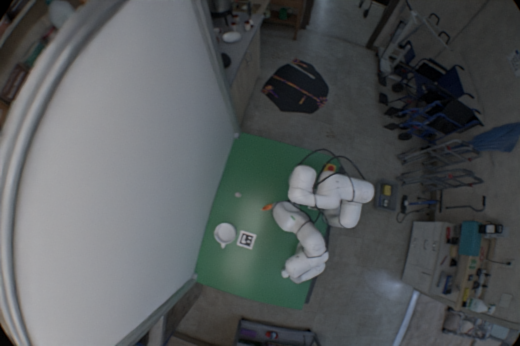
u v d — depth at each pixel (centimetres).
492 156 97.4
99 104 21.9
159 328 75.0
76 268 21.0
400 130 199.8
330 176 53.4
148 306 49.0
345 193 53.4
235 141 116.1
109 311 29.2
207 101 62.6
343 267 167.0
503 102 79.5
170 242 61.4
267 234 104.4
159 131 41.1
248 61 136.1
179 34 34.0
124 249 35.7
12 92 21.8
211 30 42.1
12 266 8.2
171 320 88.9
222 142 94.8
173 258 66.3
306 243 58.0
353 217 59.5
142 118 33.6
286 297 96.2
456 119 120.2
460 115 116.0
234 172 111.9
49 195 15.9
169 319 85.6
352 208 60.2
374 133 198.0
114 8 16.1
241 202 108.2
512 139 70.5
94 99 20.6
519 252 48.0
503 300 44.6
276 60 218.9
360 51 227.7
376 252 169.5
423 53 189.4
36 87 9.5
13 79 20.4
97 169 25.0
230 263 100.6
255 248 102.6
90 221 24.7
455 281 107.0
